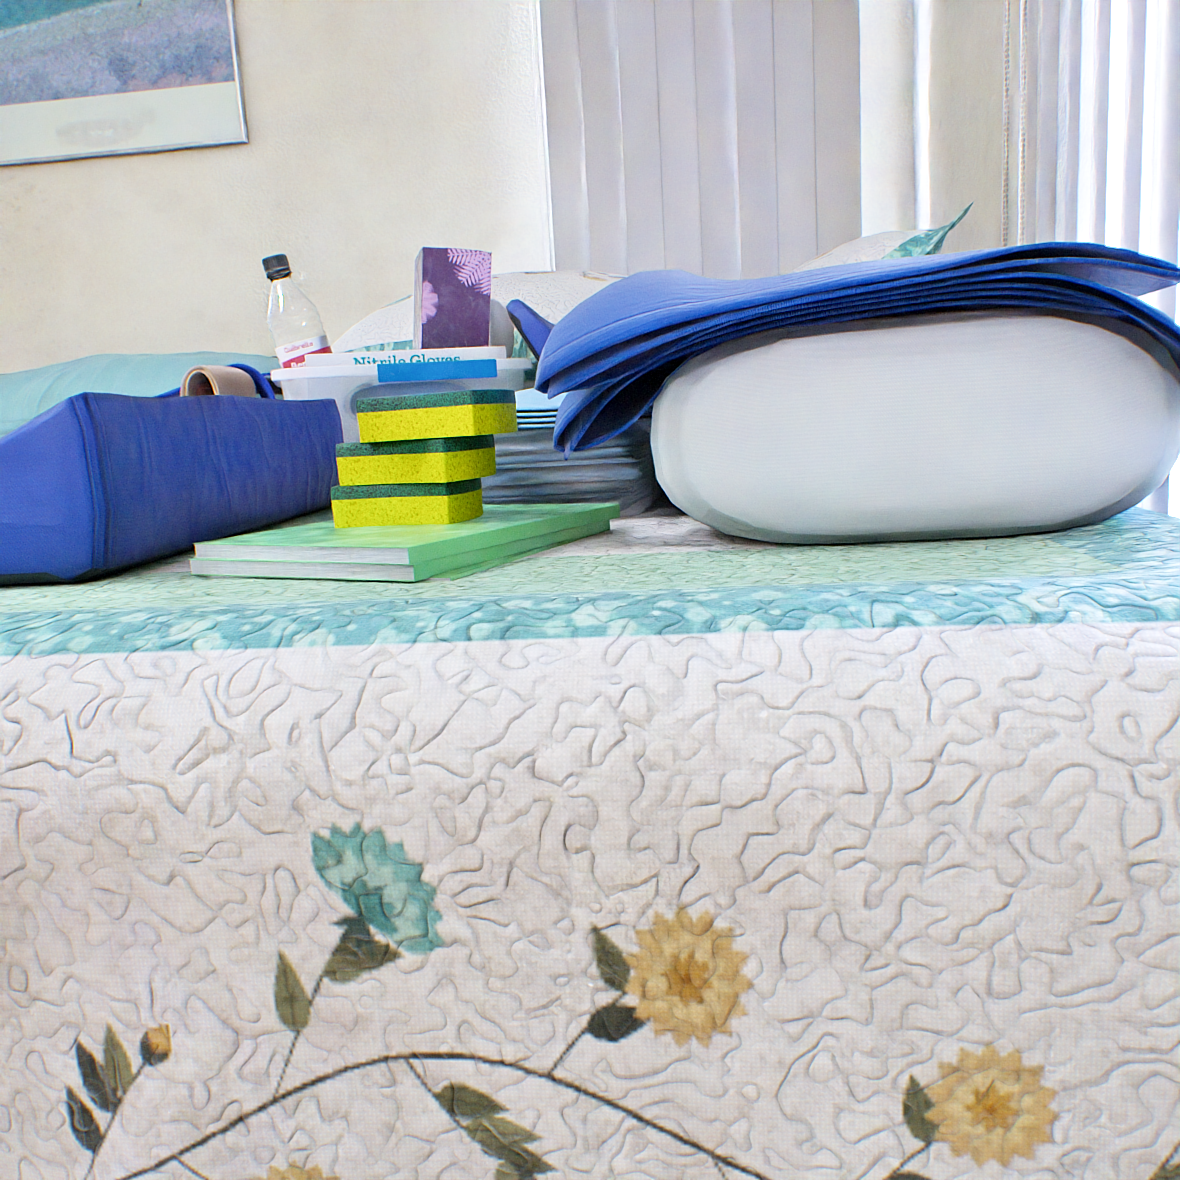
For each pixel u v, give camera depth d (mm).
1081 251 535
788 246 2127
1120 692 352
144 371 1864
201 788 390
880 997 374
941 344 565
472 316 1335
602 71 2113
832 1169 389
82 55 2320
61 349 2460
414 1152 410
